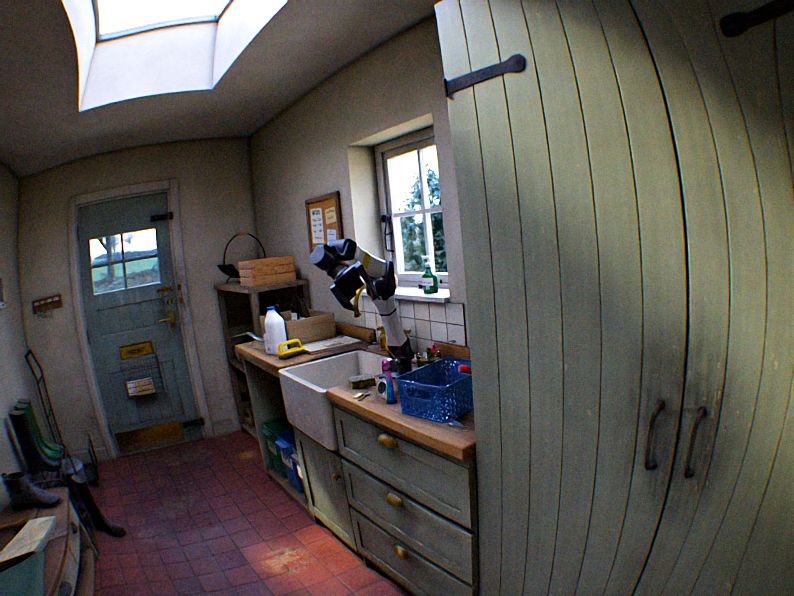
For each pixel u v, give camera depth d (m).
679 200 0.676
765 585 0.525
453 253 1.920
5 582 0.908
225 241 3.563
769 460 0.533
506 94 0.932
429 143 2.195
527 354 1.014
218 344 3.574
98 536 1.808
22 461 1.609
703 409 0.678
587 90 0.774
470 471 1.210
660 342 0.751
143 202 3.121
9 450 1.479
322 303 2.936
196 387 3.455
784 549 0.499
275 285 2.903
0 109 1.293
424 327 2.138
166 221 3.255
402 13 1.701
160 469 2.919
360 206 2.508
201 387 3.476
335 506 2.005
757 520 0.539
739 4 0.444
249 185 3.648
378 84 2.129
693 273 0.679
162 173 3.189
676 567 0.698
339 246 1.498
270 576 1.824
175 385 3.374
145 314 3.207
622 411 0.833
